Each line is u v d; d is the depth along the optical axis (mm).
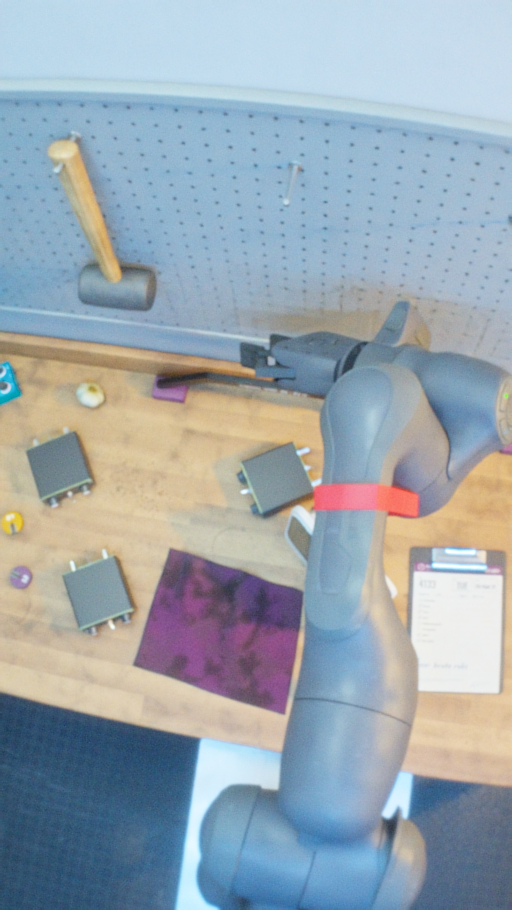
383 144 730
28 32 669
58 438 1365
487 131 674
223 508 1351
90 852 2017
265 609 1294
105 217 953
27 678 1287
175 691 1267
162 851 2009
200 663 1276
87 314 1243
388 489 677
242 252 981
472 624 1262
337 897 643
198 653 1280
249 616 1286
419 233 865
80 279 1024
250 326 1182
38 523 1365
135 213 934
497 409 738
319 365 874
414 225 852
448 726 1220
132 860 2005
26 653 1299
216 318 1176
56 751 2106
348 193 820
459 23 578
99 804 2056
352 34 617
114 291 1019
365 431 688
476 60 614
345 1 582
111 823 2039
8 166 871
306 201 850
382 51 630
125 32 657
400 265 938
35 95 733
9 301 1243
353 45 630
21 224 999
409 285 979
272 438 1381
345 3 584
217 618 1295
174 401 1405
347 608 641
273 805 685
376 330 1116
